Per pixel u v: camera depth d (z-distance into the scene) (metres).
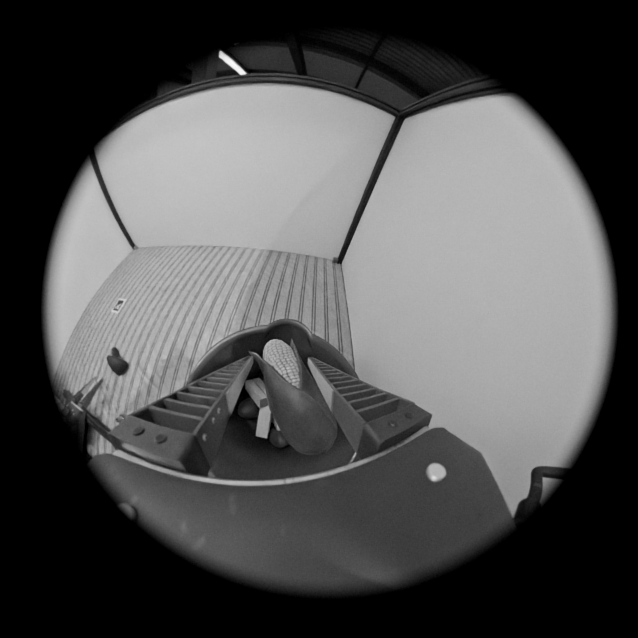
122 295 0.293
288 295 0.613
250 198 0.491
